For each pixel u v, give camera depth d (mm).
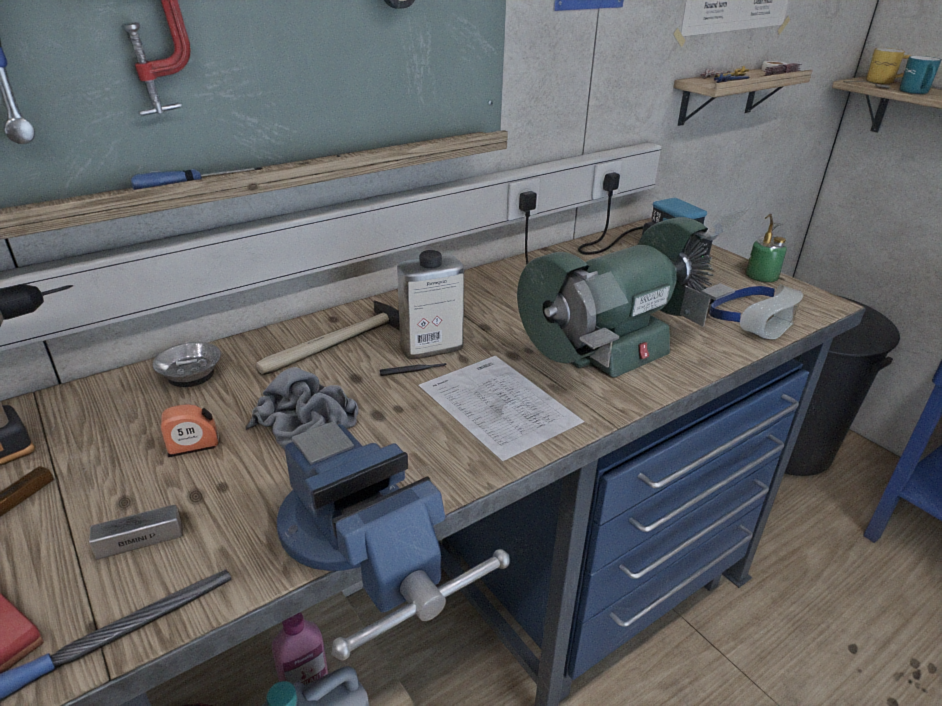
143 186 1017
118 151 1018
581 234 1744
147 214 1104
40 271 1018
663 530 1416
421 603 702
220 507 909
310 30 1101
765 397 1411
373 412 1094
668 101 1709
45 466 968
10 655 705
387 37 1182
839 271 2394
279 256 1226
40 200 988
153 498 920
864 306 2232
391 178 1340
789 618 1831
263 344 1261
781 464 1682
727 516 1488
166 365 1164
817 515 2159
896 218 2187
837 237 2364
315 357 1228
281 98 1123
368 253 1335
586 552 1298
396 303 1410
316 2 1087
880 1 2044
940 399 1781
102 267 1057
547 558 1426
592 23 1457
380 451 804
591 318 1080
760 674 1690
